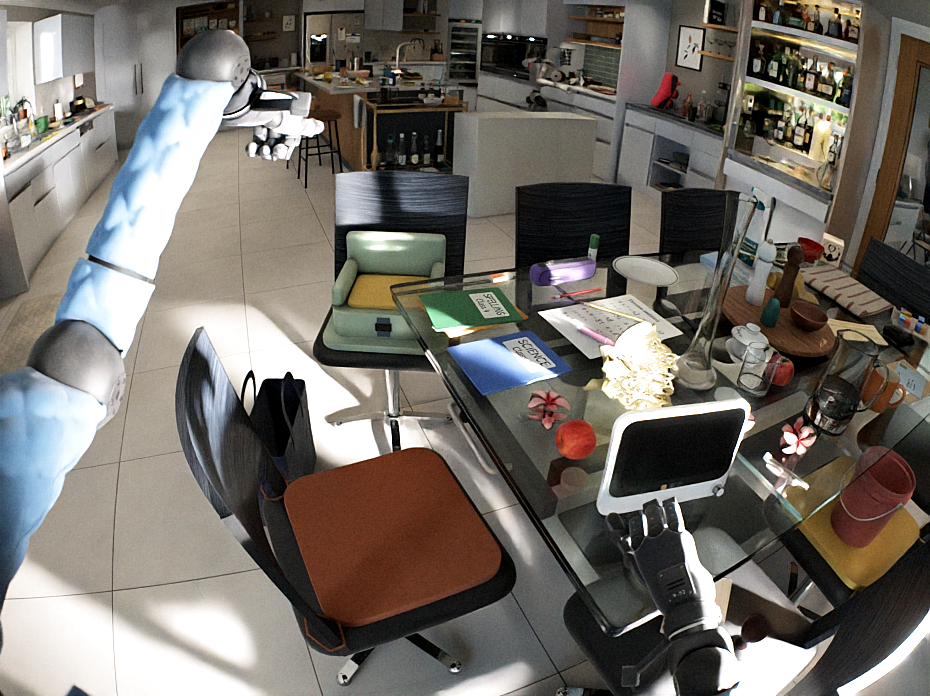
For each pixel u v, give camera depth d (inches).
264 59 283.18
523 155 153.19
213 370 35.70
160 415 77.17
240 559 57.37
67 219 153.51
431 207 71.65
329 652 32.86
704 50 162.79
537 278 54.05
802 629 32.91
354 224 72.02
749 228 63.20
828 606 51.95
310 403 82.98
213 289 113.37
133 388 82.08
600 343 46.40
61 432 10.50
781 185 110.48
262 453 42.07
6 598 43.24
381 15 292.27
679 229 76.70
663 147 181.25
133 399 79.66
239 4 261.84
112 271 13.78
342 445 75.71
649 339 40.28
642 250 145.29
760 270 50.02
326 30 272.50
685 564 20.03
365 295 65.04
